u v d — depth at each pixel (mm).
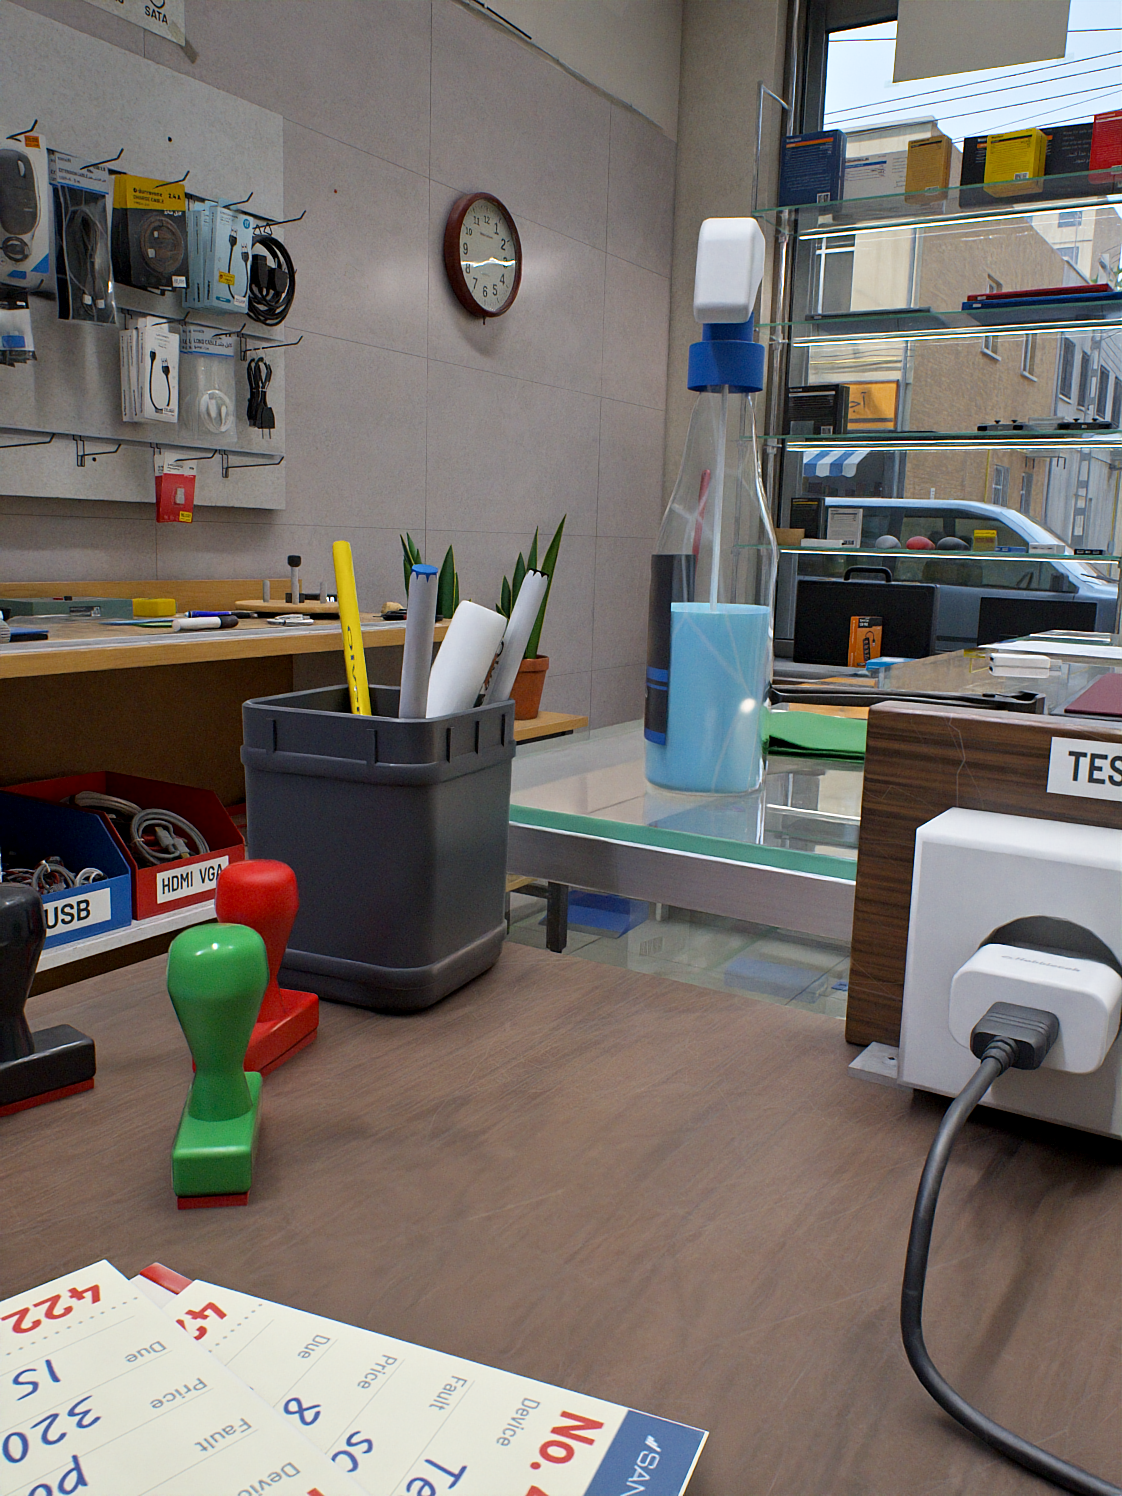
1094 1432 227
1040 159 3116
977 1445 223
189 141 2217
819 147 3363
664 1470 200
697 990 446
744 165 3654
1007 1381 241
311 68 2482
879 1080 373
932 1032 345
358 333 2682
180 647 1724
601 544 3645
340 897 411
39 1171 307
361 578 2779
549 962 471
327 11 2501
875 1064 379
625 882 488
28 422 2014
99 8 2071
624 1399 232
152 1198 297
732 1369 242
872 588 3537
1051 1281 274
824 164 3361
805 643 3656
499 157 3027
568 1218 294
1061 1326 258
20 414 2001
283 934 364
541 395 3295
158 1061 373
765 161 3619
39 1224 284
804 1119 348
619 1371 240
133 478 2198
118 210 2076
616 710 3834
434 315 2889
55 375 2046
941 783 375
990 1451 222
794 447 3720
